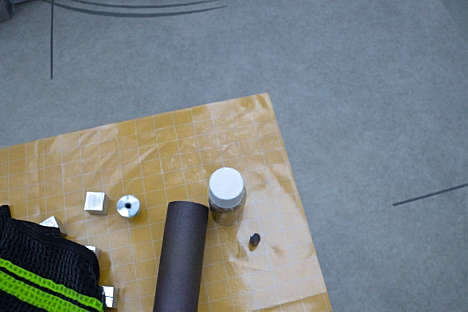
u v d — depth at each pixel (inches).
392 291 46.91
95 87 58.42
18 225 15.21
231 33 62.44
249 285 15.12
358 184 52.51
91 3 65.27
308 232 15.95
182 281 13.62
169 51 61.00
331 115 56.63
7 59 60.77
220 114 18.06
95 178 16.82
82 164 17.07
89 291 13.60
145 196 16.52
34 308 13.71
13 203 16.33
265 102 18.32
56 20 63.90
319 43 61.79
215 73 59.36
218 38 62.02
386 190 52.17
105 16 64.05
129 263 15.41
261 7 64.72
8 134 55.32
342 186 52.40
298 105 57.24
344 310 46.10
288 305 14.81
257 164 17.11
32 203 16.34
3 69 59.98
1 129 55.65
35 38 62.41
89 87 58.43
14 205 16.29
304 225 16.06
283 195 16.56
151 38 62.06
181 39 61.95
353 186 52.40
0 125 55.92
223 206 13.65
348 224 50.36
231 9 64.50
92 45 61.61
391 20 64.09
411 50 61.60
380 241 49.44
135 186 16.69
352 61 60.48
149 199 16.47
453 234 49.67
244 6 64.79
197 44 61.54
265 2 65.19
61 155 17.24
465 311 45.66
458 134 55.60
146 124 17.85
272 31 62.66
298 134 55.40
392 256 48.65
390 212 50.96
